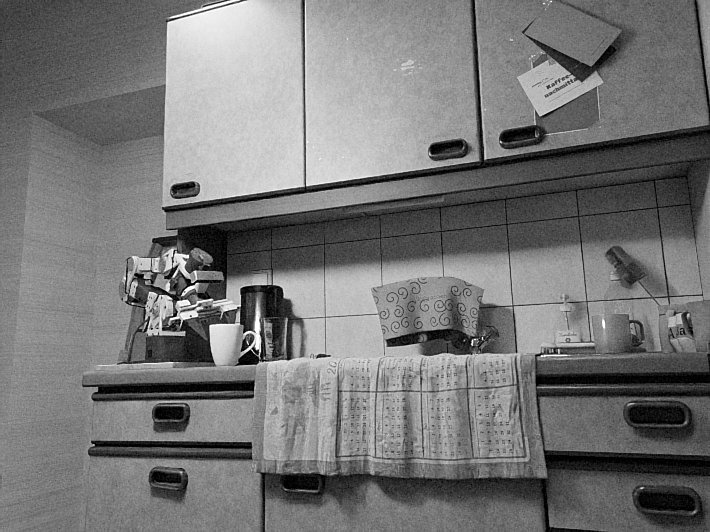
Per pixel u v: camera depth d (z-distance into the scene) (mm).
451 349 1775
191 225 1800
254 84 1773
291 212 1683
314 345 1938
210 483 1351
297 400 1280
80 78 2534
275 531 1276
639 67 1385
